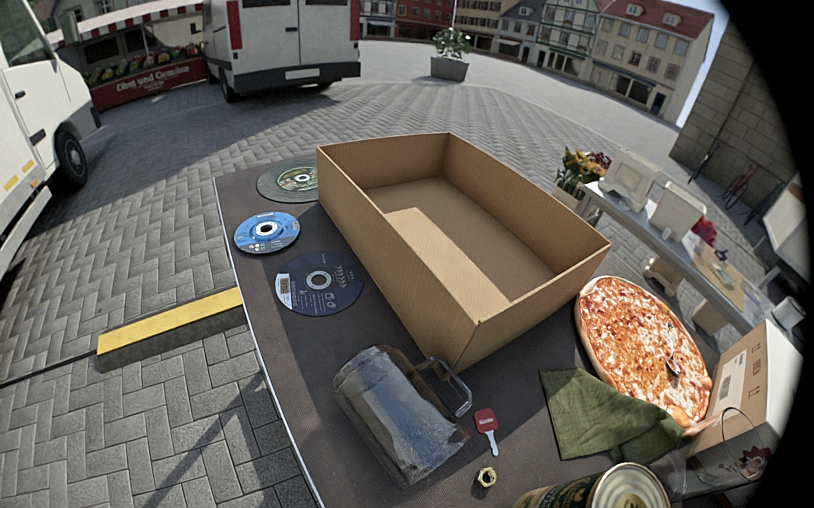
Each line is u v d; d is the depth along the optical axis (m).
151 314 1.268
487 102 4.899
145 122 4.022
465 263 0.444
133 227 1.807
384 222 0.335
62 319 1.210
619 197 1.280
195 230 1.764
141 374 1.065
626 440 0.225
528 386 0.304
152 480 0.768
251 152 2.633
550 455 0.243
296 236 0.476
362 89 4.832
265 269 0.431
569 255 0.399
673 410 0.237
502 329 0.284
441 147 0.589
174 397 1.011
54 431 0.799
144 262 1.552
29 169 1.331
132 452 0.824
